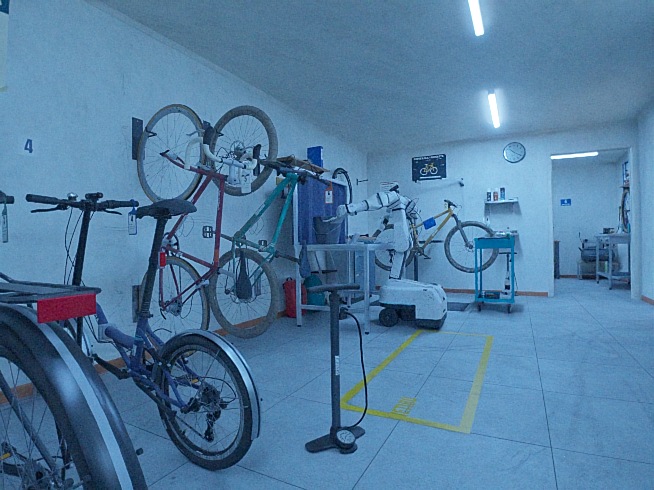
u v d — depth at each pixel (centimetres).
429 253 590.6
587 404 170.4
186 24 253.0
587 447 133.9
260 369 234.1
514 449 135.8
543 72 332.1
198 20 248.9
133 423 161.0
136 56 249.9
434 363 239.9
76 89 214.0
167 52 273.2
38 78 195.2
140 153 248.7
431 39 278.7
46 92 199.1
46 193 199.9
